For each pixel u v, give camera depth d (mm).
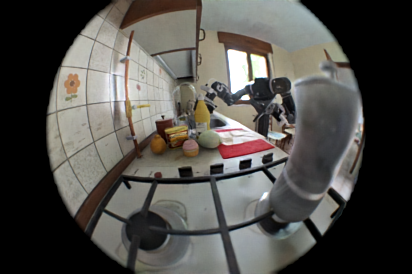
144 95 442
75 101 68
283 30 786
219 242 74
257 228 84
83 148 98
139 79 374
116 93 228
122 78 246
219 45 1469
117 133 242
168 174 238
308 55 948
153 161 310
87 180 85
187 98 1743
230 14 800
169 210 131
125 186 170
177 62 687
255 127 2014
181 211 134
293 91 1877
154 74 551
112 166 194
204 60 1554
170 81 996
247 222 76
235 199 154
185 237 82
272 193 96
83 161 89
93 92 125
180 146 409
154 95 579
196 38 359
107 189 138
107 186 142
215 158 320
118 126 249
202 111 435
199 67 1590
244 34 1377
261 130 635
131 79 312
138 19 123
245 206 134
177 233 68
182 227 100
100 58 110
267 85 485
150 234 64
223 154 333
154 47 364
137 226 70
